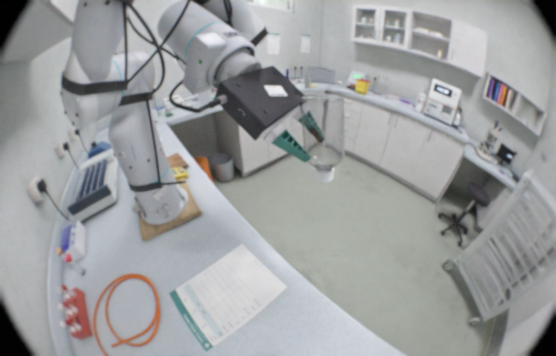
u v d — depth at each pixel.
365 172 2.176
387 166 2.033
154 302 0.262
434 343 0.578
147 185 0.355
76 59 0.115
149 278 0.303
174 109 1.352
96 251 0.316
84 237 0.329
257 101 0.226
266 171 2.154
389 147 1.917
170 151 0.756
